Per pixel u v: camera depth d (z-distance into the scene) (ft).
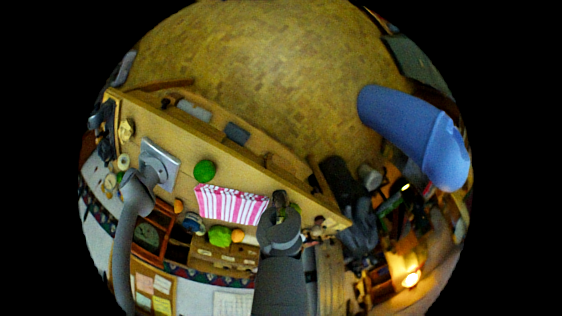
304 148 3.570
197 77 1.808
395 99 1.248
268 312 0.223
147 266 0.881
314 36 1.256
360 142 3.424
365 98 2.112
